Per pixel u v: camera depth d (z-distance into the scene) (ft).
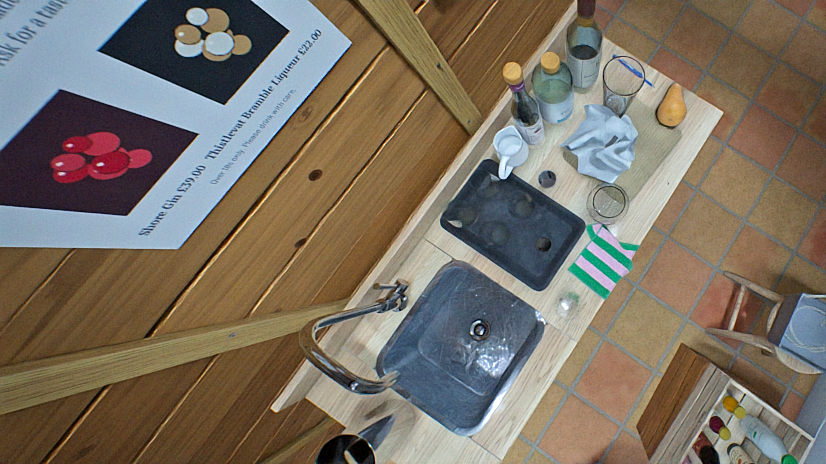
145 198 0.992
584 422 5.120
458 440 2.330
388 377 1.570
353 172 1.693
